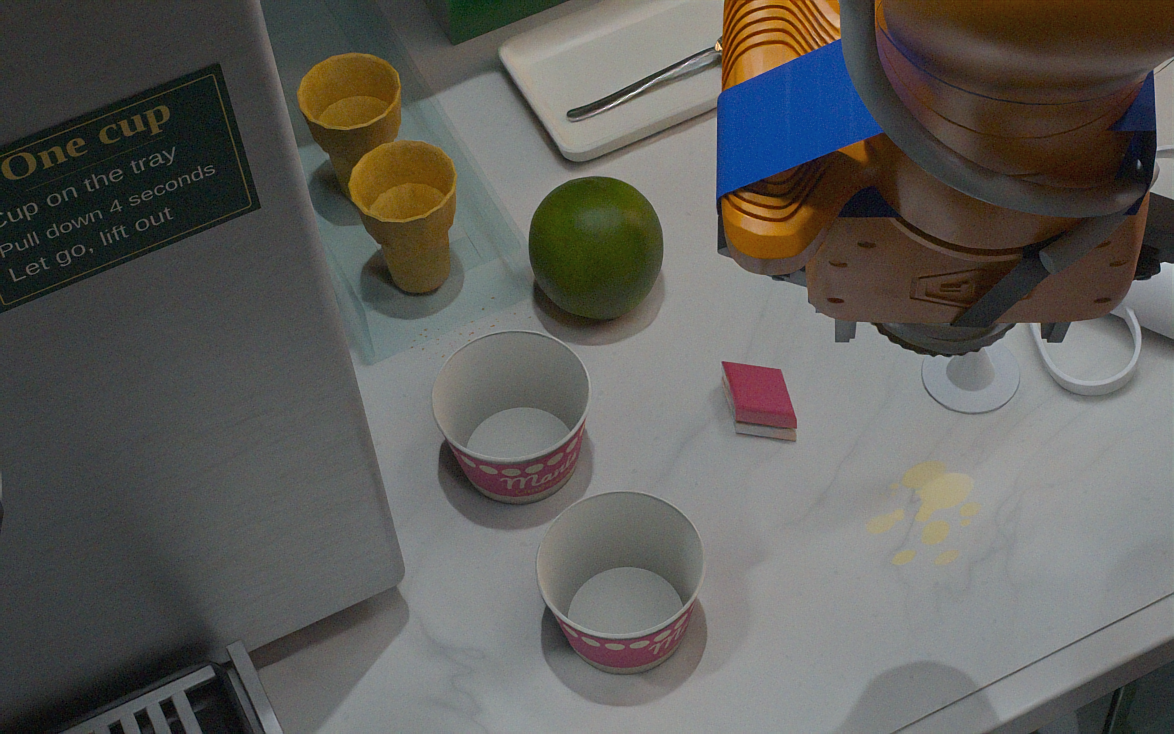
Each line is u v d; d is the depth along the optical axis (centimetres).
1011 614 102.8
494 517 107.7
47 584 89.1
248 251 80.0
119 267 77.5
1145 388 110.1
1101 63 43.3
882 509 106.7
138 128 73.0
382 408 112.0
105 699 97.2
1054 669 101.0
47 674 93.8
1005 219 56.9
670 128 122.4
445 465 109.7
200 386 84.4
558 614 97.8
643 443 109.8
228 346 83.4
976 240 58.7
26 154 71.5
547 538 100.5
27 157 71.6
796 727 100.0
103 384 81.7
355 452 92.3
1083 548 104.7
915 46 46.4
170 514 89.5
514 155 121.8
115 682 96.6
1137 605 102.7
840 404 110.5
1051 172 54.5
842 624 103.0
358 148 114.7
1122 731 114.3
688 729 100.2
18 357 78.5
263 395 86.6
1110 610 102.7
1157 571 103.8
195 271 79.5
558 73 124.9
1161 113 121.0
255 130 75.7
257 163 76.9
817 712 100.4
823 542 105.8
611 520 102.8
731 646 102.7
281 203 79.0
